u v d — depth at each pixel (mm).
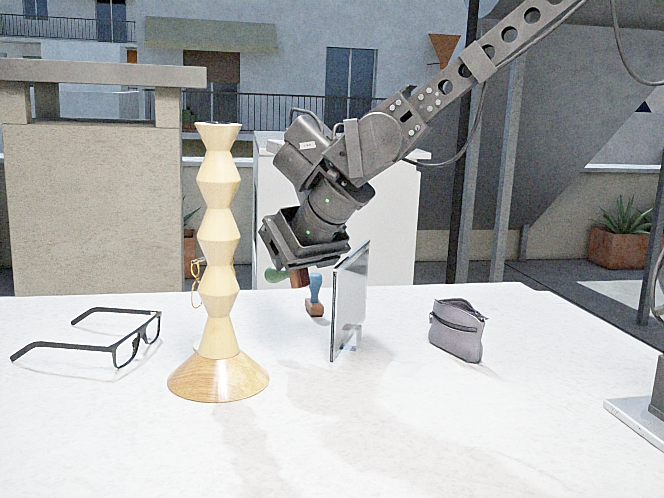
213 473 572
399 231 2123
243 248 3998
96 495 535
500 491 562
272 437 636
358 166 694
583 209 4431
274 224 786
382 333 927
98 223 1941
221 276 713
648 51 2920
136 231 1971
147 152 1922
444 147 3413
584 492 566
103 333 885
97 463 580
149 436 629
